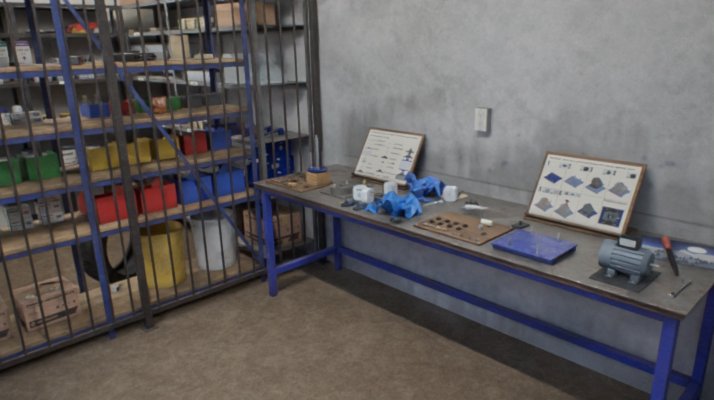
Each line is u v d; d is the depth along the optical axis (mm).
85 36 4483
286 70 3925
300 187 3108
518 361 2739
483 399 2455
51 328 2879
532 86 2561
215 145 3447
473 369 2680
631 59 2219
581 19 2329
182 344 2958
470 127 2868
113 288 3288
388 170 3159
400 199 2665
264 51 4071
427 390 2526
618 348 2535
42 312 2705
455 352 2829
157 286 3119
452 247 2247
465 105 2861
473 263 3056
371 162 3269
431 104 3025
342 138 3639
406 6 3002
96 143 5147
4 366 2628
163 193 3031
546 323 2731
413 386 2558
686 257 2032
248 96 3334
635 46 2197
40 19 4623
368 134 3360
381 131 3292
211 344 2952
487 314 3063
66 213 3142
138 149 3102
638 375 2493
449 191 2787
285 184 3173
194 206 3231
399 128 3241
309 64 3572
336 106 3612
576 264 1997
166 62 2895
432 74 2974
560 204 2420
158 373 2700
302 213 4174
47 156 2778
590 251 2115
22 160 2767
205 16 3499
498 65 2667
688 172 2157
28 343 2737
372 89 3334
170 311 3328
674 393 2391
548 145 2568
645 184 2286
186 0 4245
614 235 2231
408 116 3168
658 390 1775
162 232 3500
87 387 2600
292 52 3828
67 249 4389
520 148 2679
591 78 2353
